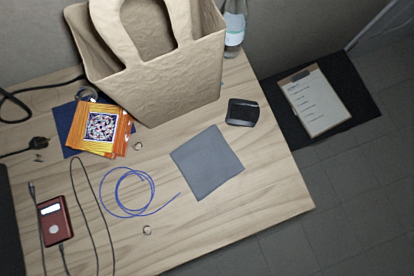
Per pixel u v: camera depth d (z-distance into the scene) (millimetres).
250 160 509
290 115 965
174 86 371
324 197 1341
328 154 1395
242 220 483
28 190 498
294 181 499
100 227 481
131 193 495
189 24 246
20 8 403
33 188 492
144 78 311
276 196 493
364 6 882
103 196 494
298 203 489
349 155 1393
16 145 519
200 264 1268
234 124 508
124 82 300
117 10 191
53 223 466
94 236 477
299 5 708
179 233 478
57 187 499
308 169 1376
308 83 990
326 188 1352
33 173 506
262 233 1301
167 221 483
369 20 1026
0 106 535
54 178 503
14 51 480
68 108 535
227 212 486
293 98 976
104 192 496
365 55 1535
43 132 525
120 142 453
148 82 325
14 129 527
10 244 437
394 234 1297
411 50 1540
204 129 525
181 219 484
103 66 361
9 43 459
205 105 537
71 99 542
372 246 1284
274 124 527
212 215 485
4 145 519
